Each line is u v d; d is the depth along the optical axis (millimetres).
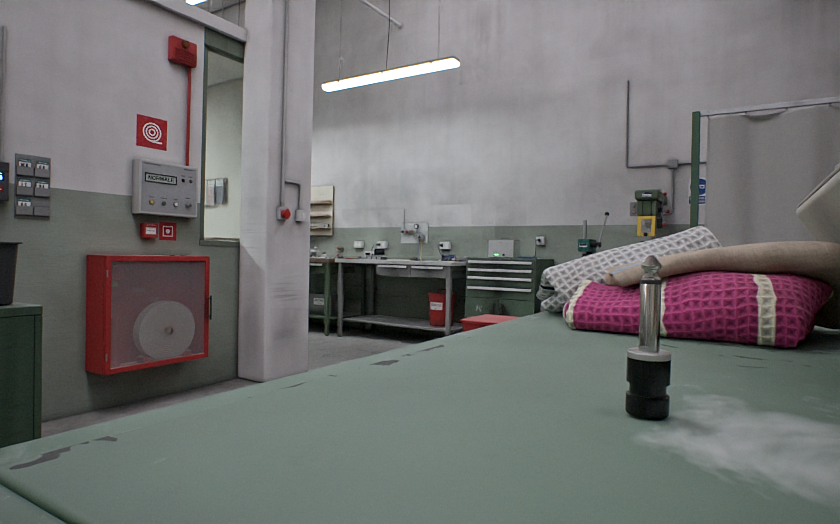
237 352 3862
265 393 193
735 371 233
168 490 107
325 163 6893
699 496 109
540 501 106
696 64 4619
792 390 200
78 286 2912
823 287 321
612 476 118
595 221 5082
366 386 196
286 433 143
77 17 2869
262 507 101
